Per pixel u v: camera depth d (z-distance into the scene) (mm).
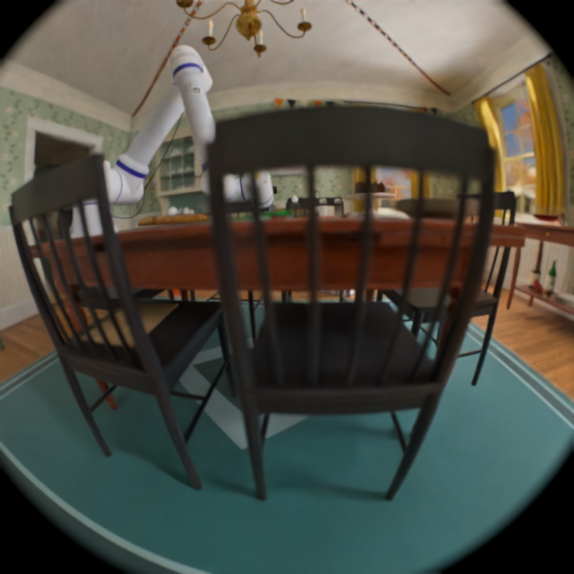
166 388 400
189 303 776
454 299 443
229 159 242
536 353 765
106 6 766
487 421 524
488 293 682
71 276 538
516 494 233
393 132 200
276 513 382
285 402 367
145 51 1469
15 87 906
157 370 382
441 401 700
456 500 307
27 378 698
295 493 443
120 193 764
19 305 1327
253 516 372
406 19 1139
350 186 2807
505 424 474
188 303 776
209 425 702
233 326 315
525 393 560
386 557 224
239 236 464
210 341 1333
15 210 289
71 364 427
